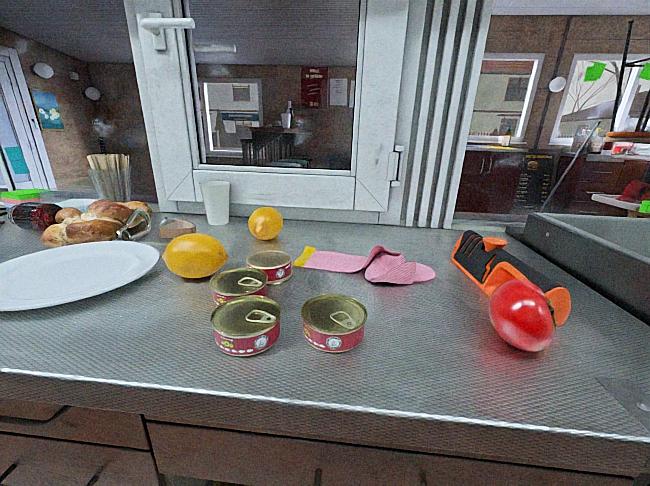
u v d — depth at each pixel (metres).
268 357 0.315
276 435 0.440
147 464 0.490
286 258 0.490
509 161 3.263
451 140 0.709
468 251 0.536
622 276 0.449
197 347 0.326
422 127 0.705
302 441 0.434
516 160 3.252
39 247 0.581
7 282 0.429
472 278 0.501
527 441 0.251
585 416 0.259
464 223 0.784
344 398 0.269
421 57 0.669
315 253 0.583
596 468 0.395
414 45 0.653
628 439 0.242
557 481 0.411
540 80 3.368
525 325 0.305
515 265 0.426
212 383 0.280
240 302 0.362
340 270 0.517
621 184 3.250
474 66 0.650
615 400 0.276
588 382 0.296
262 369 0.299
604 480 0.401
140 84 0.738
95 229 0.567
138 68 0.726
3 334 0.337
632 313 0.430
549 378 0.299
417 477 0.436
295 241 0.659
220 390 0.273
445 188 0.764
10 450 0.515
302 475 0.461
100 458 0.497
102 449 0.488
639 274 0.423
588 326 0.387
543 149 3.569
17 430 0.493
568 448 0.249
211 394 0.271
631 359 0.330
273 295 0.436
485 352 0.333
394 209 0.785
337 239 0.681
